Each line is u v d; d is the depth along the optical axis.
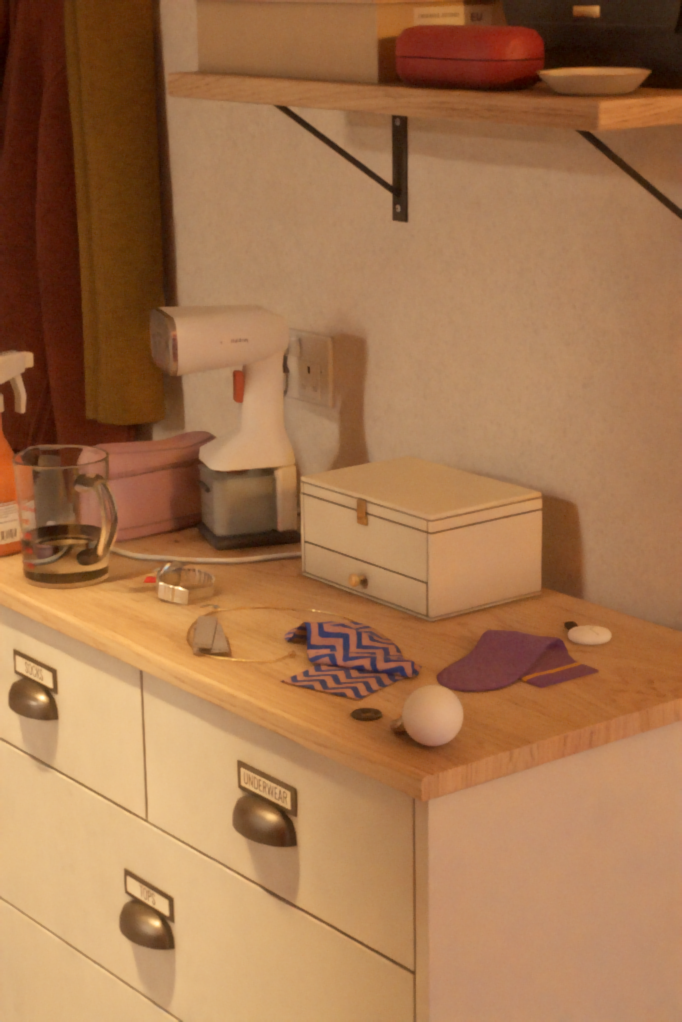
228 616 2.191
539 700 1.935
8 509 2.408
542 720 1.885
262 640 2.114
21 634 2.312
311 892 1.942
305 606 2.221
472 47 1.923
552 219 2.206
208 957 2.108
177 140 2.735
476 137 2.278
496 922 1.856
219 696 1.988
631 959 1.974
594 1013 1.957
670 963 2.009
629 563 2.200
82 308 2.798
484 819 1.822
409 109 1.984
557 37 2.017
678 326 2.089
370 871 1.861
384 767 1.798
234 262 2.679
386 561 2.204
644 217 2.101
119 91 2.698
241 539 2.435
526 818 1.853
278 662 2.048
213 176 2.684
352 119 2.442
